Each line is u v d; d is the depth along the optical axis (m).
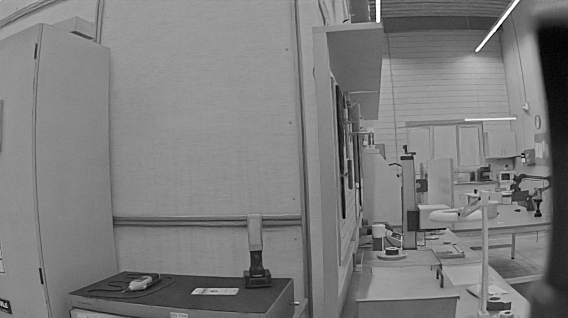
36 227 1.365
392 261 1.573
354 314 1.501
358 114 1.628
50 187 1.456
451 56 9.939
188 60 1.811
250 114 1.749
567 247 0.065
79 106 1.647
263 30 1.734
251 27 1.746
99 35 1.904
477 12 8.936
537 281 0.078
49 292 1.386
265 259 1.740
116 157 1.896
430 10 9.163
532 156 7.961
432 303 1.142
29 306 1.385
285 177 1.719
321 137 1.187
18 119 1.380
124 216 1.870
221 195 1.780
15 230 1.390
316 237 1.595
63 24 1.639
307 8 1.593
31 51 1.368
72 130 1.601
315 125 1.592
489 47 9.689
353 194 2.017
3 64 1.411
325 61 1.182
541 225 3.554
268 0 1.728
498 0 8.057
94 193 1.740
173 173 1.829
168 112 1.833
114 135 1.898
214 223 1.770
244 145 1.756
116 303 1.345
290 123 1.709
